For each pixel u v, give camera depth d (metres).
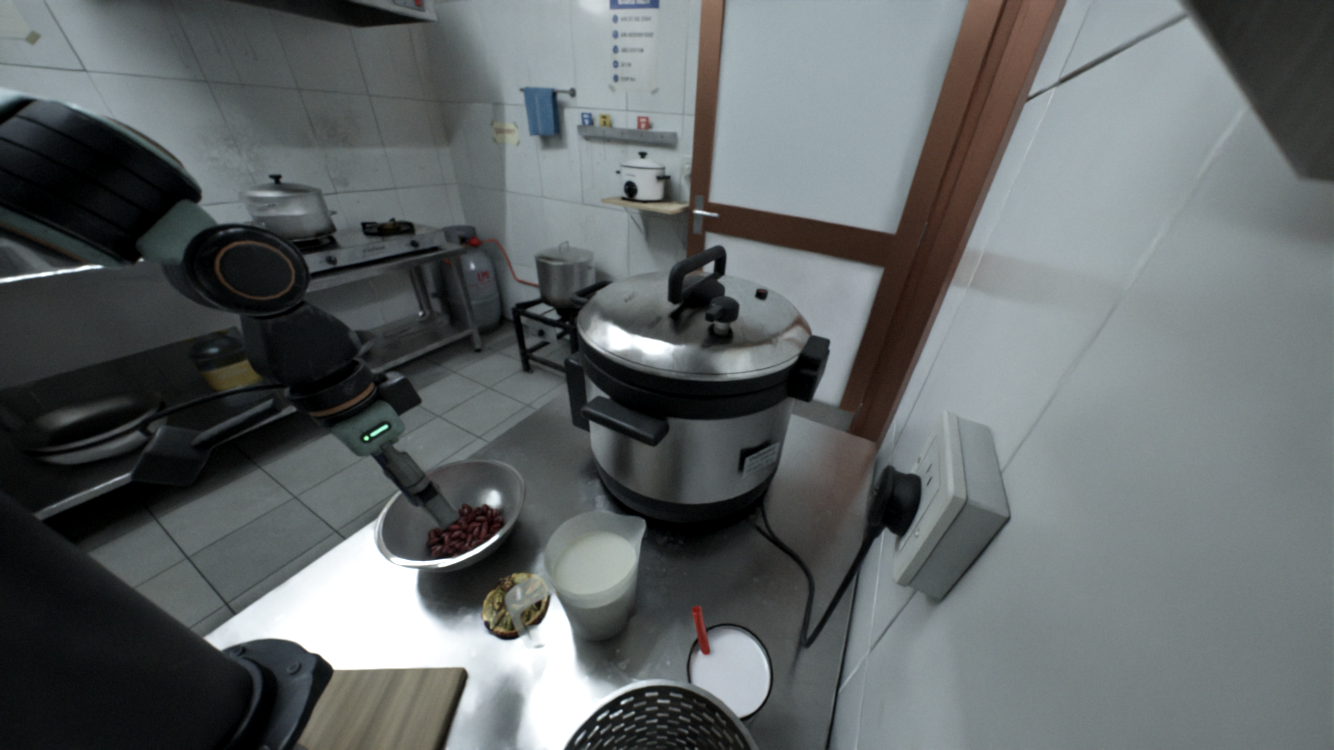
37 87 1.141
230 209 1.605
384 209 2.136
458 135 2.257
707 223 1.665
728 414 0.419
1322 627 0.065
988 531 0.193
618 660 0.391
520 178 2.202
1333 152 0.068
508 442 0.643
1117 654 0.104
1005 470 0.207
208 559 1.192
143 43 1.287
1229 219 0.113
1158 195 0.149
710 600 0.452
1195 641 0.085
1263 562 0.077
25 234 0.137
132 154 0.151
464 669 0.363
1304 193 0.092
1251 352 0.094
